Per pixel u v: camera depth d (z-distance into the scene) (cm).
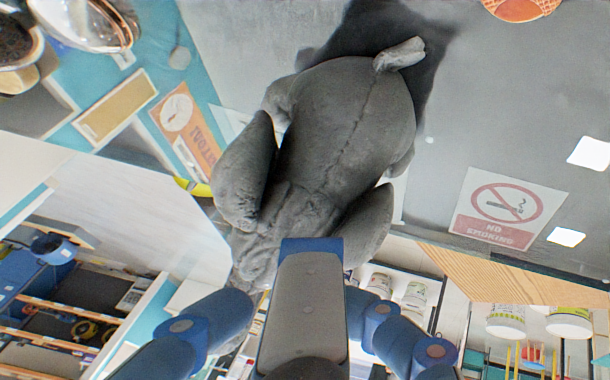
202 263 480.4
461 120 44.5
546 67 36.6
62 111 59.7
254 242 29.4
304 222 30.2
